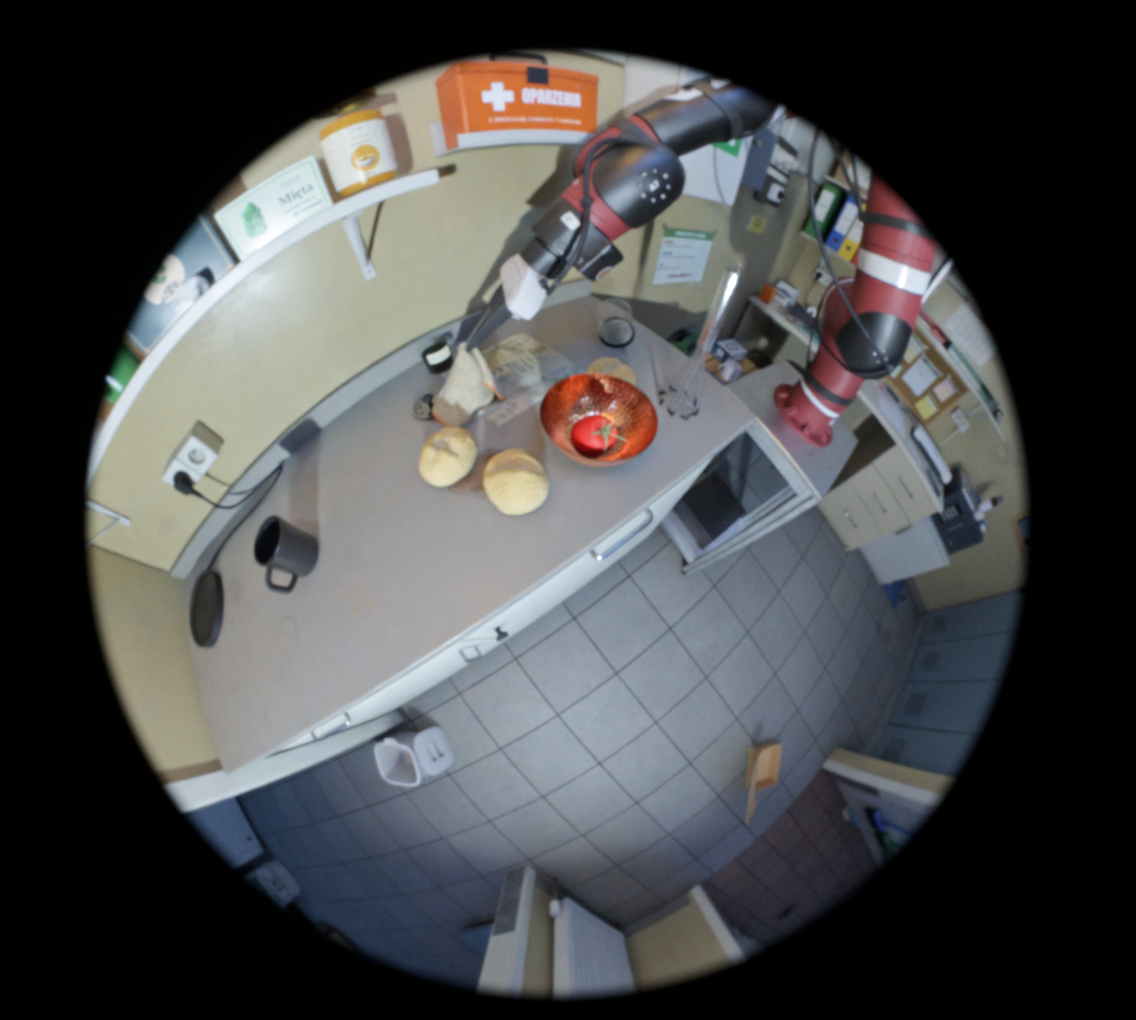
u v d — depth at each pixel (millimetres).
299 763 398
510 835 807
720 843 720
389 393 484
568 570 574
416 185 143
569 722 1034
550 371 486
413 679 553
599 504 393
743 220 532
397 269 331
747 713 999
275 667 294
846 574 1215
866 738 806
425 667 510
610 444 357
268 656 299
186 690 215
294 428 409
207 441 253
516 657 1137
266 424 366
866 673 974
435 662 529
